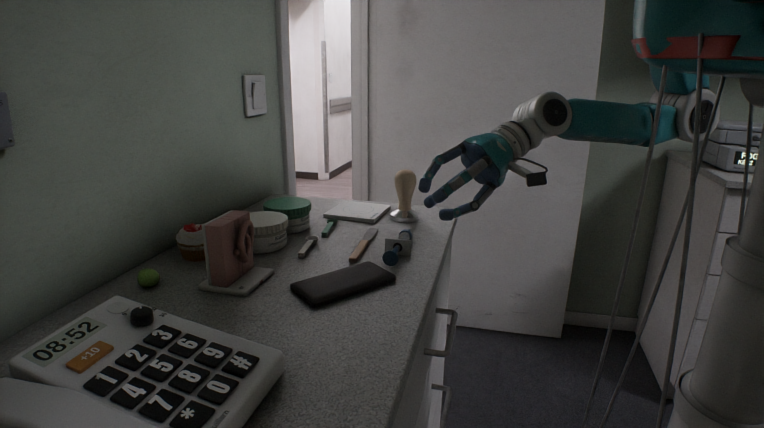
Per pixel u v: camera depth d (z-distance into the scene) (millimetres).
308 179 5164
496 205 1950
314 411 392
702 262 1461
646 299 1983
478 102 1844
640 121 709
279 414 387
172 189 754
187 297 589
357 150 2076
